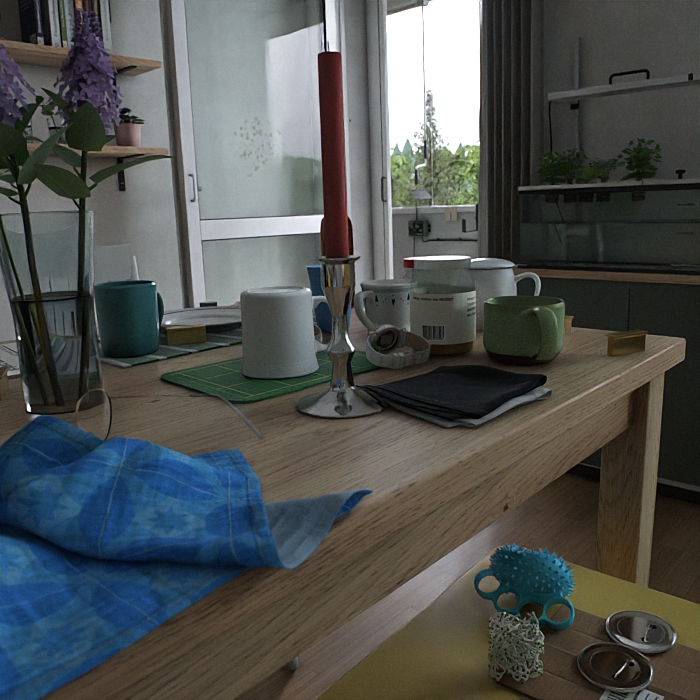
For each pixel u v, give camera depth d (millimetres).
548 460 683
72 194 582
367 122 3413
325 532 368
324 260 579
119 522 365
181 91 2527
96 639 282
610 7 2223
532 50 2240
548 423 581
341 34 3164
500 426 546
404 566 513
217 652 382
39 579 324
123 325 847
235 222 2790
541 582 751
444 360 792
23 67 2265
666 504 2030
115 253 1440
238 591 336
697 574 1635
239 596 337
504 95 2343
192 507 394
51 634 286
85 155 589
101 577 332
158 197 2718
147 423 589
